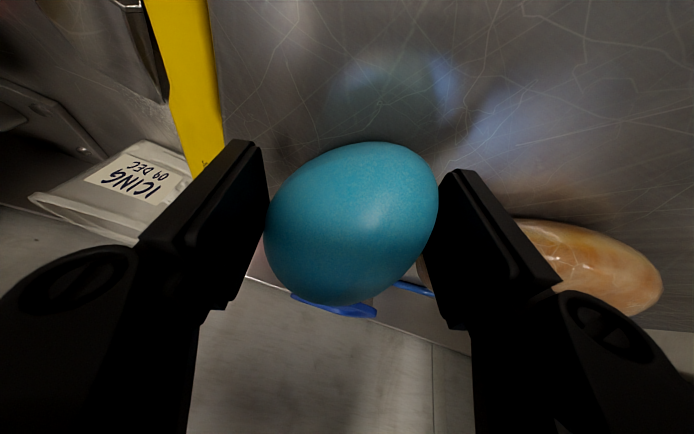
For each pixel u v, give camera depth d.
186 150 0.182
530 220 0.090
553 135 0.066
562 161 0.072
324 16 0.055
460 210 0.059
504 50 0.053
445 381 0.488
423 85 0.062
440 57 0.056
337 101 0.072
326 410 0.374
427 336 0.499
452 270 0.059
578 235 0.081
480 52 0.054
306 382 0.379
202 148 0.175
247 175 0.056
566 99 0.058
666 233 0.088
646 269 0.080
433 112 0.068
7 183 0.328
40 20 0.185
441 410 0.455
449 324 0.061
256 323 0.385
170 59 0.118
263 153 0.103
